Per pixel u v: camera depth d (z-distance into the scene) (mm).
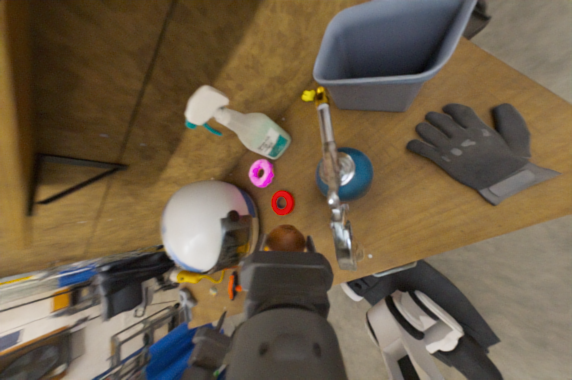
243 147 557
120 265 1887
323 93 211
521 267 753
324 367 84
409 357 455
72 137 302
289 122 480
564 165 217
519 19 784
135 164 416
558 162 220
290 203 445
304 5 290
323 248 405
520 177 226
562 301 690
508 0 806
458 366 627
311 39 347
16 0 131
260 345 91
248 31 285
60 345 2692
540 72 744
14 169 181
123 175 428
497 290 791
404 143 318
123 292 1868
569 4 707
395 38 260
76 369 2694
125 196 500
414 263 351
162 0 215
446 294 775
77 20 198
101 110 286
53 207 415
